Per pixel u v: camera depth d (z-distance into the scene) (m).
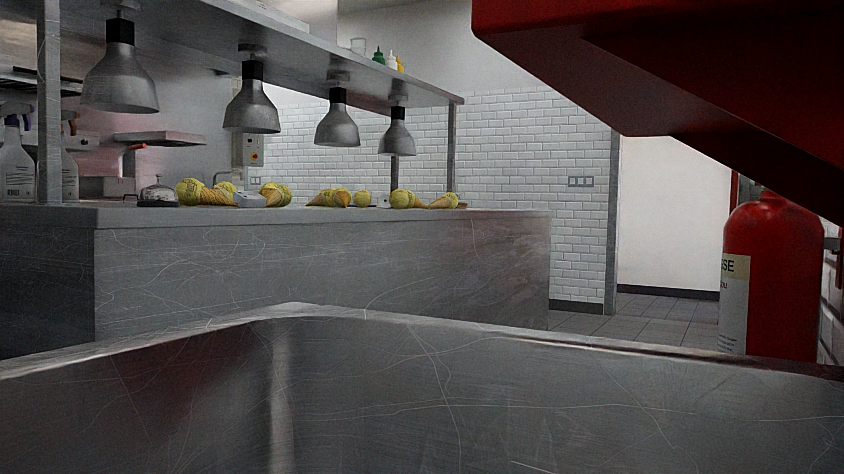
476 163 5.711
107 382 0.219
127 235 1.131
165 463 0.241
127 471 0.226
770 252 0.941
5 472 0.188
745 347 0.968
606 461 0.243
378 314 0.314
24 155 1.558
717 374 0.225
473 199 5.740
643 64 0.344
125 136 4.074
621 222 6.611
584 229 5.267
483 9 0.356
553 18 0.337
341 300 1.761
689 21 0.326
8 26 3.545
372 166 6.249
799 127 0.310
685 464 0.229
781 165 0.746
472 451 0.270
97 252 1.080
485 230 2.747
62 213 1.109
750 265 0.960
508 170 5.567
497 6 0.351
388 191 6.172
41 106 1.183
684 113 0.635
